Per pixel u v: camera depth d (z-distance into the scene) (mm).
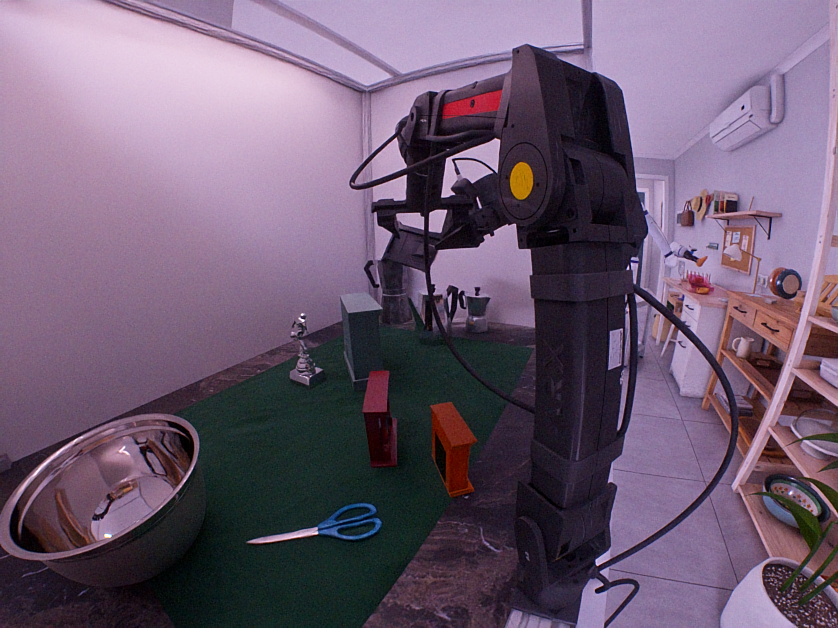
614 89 153
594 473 184
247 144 788
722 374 157
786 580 385
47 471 210
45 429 377
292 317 1067
